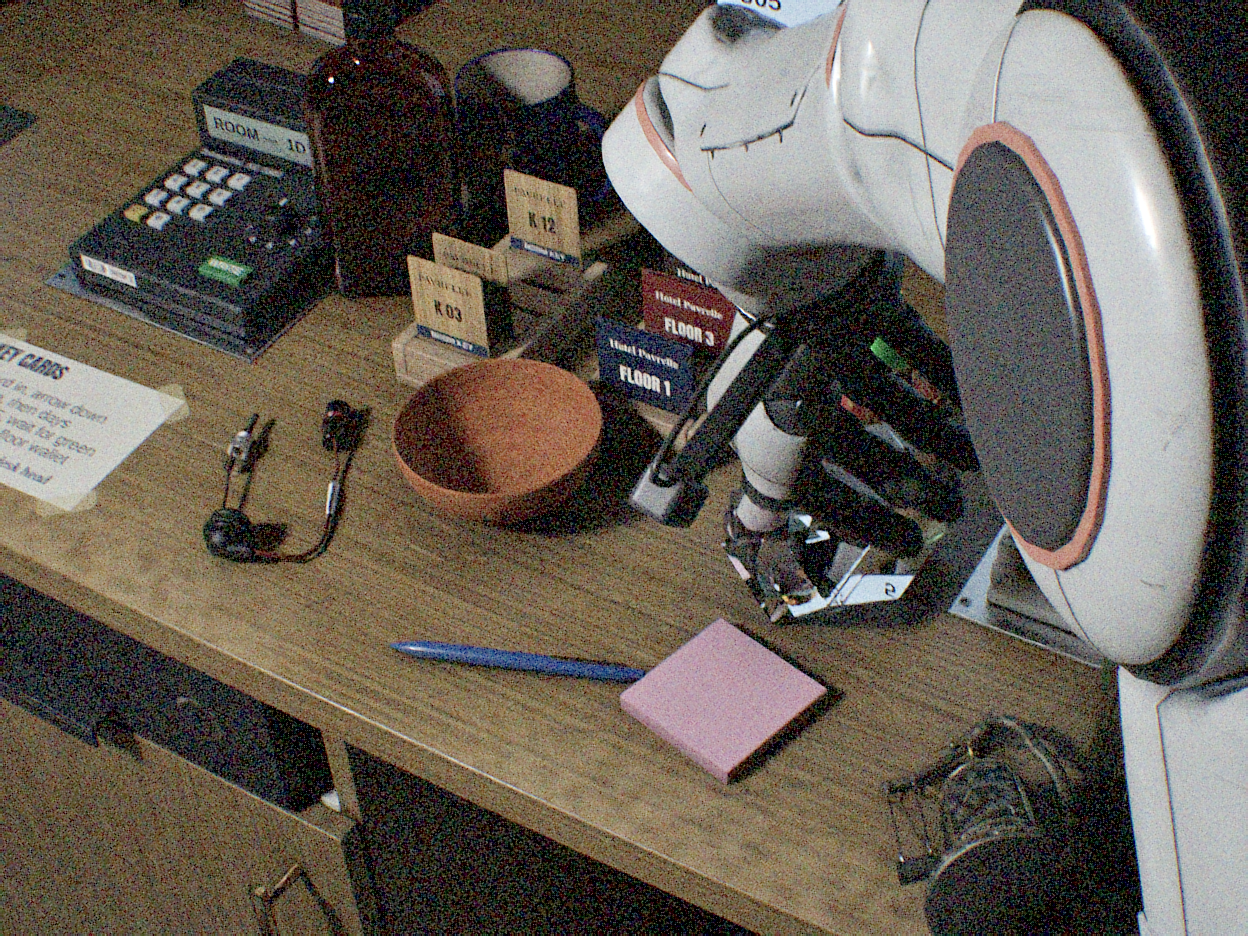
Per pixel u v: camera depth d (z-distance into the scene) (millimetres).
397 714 1029
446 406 1158
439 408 1155
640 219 657
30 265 1357
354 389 1232
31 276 1347
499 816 1362
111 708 1235
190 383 1246
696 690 1017
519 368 1158
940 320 1251
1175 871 285
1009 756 984
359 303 1299
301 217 1329
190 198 1356
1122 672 295
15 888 1579
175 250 1309
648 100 662
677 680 1022
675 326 1182
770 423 809
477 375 1160
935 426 934
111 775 1314
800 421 800
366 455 1184
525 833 1410
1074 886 867
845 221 461
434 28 1572
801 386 781
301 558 1113
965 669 1029
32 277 1346
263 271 1284
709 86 629
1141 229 233
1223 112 229
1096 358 242
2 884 1592
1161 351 232
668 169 647
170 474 1181
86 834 1410
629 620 1070
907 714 1009
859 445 941
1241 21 239
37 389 1249
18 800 1447
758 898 929
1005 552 1037
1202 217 230
